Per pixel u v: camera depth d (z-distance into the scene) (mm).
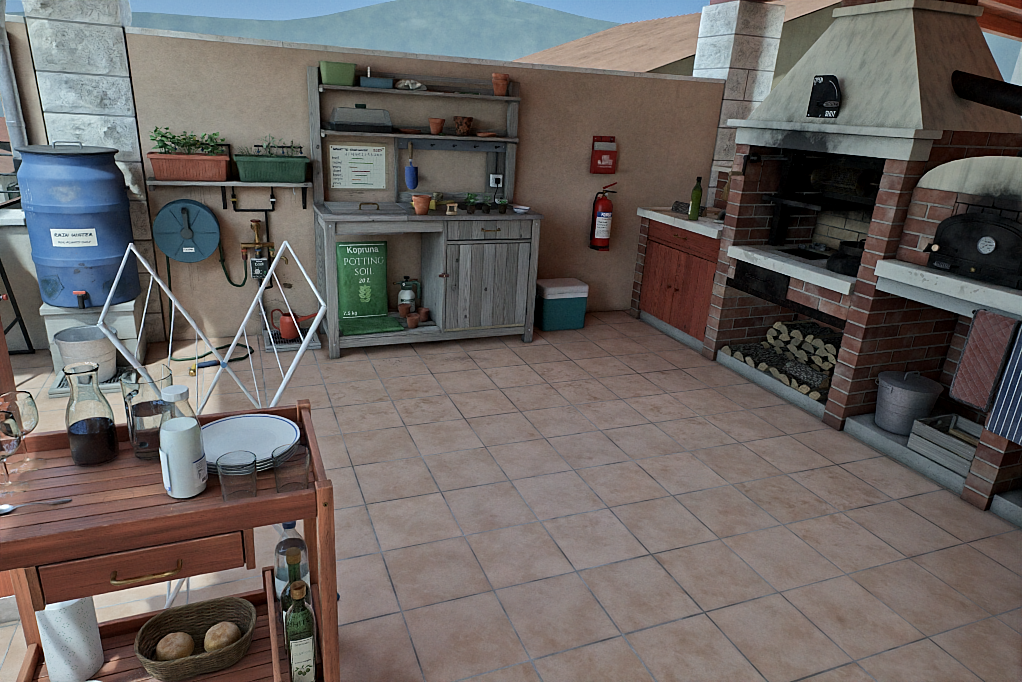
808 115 3703
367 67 4128
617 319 5339
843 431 3621
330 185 4388
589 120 4923
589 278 5384
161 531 1275
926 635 2207
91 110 3779
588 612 2210
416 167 4454
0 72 3523
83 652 1603
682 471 3116
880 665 2073
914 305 3498
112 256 3628
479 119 4616
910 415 3362
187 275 4260
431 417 3502
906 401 3342
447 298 4356
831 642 2150
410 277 4816
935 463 3159
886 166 3237
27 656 1638
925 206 3157
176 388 1342
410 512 2687
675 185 5390
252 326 4517
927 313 3557
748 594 2340
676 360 4521
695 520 2746
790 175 4183
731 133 5403
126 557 1265
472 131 4594
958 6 3404
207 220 4002
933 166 3207
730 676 1995
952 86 3266
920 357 3661
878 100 3347
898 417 3392
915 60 3231
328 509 1386
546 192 4988
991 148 3316
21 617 1643
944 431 3317
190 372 3816
